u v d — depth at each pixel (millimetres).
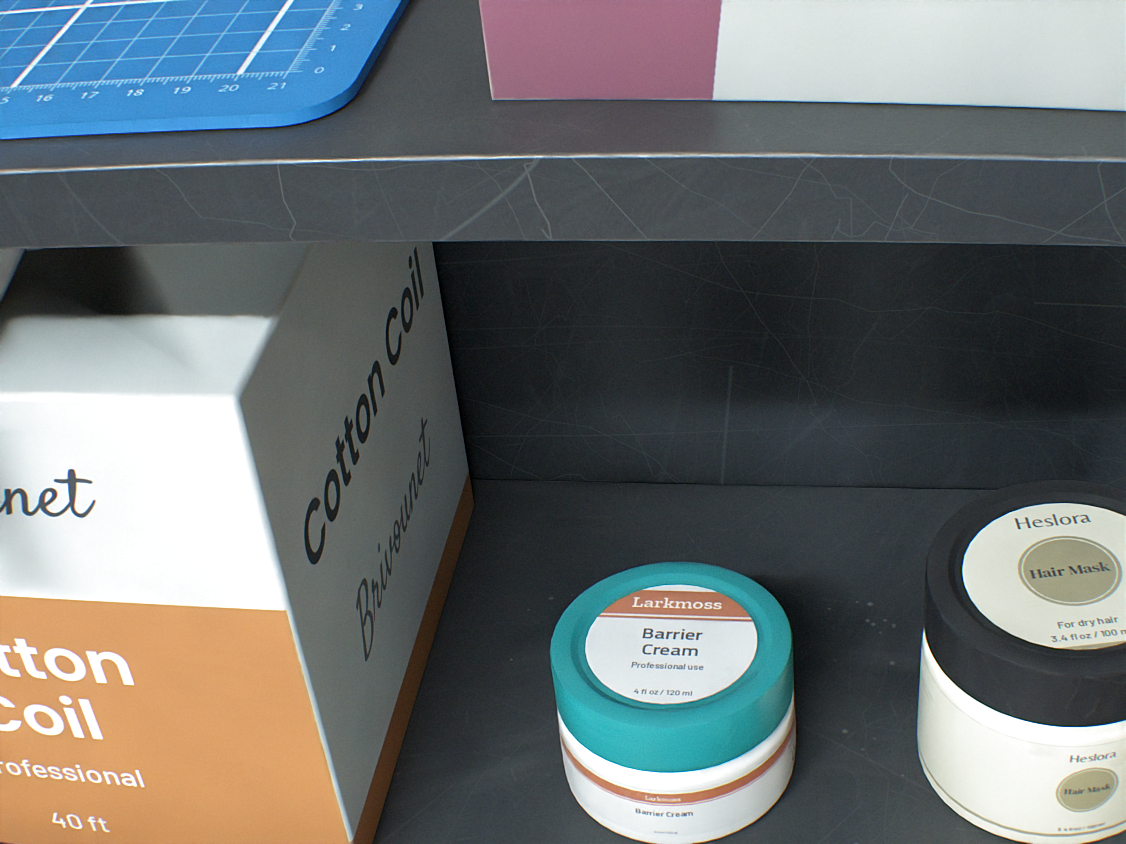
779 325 587
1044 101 305
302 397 447
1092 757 460
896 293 572
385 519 522
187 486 420
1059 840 482
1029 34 298
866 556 592
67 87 347
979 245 556
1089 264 553
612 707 479
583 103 323
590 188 311
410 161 313
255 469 415
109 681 467
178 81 342
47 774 497
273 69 342
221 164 320
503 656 572
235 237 329
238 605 441
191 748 478
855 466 617
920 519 604
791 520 611
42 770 497
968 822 496
